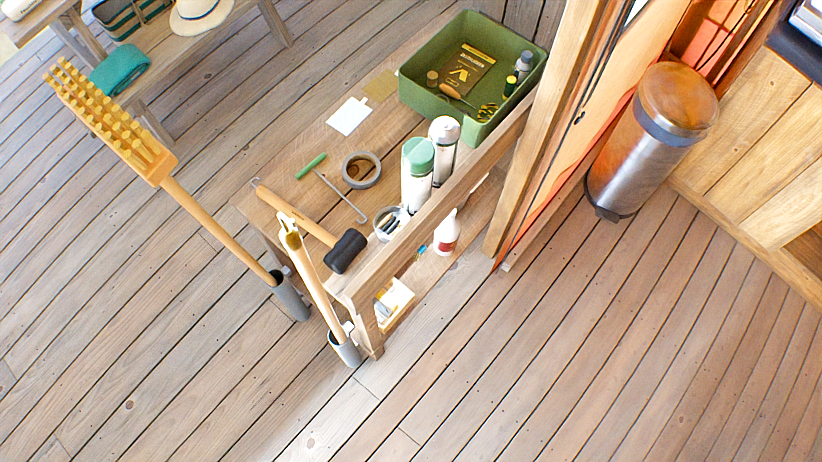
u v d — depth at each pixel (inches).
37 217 77.41
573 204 79.74
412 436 65.99
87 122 22.23
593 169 76.85
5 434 62.87
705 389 68.29
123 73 64.80
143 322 71.05
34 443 62.76
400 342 70.97
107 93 64.02
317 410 67.08
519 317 72.58
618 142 66.66
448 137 40.04
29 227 76.64
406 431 66.24
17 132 84.52
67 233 76.33
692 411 67.06
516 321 72.34
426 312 72.70
